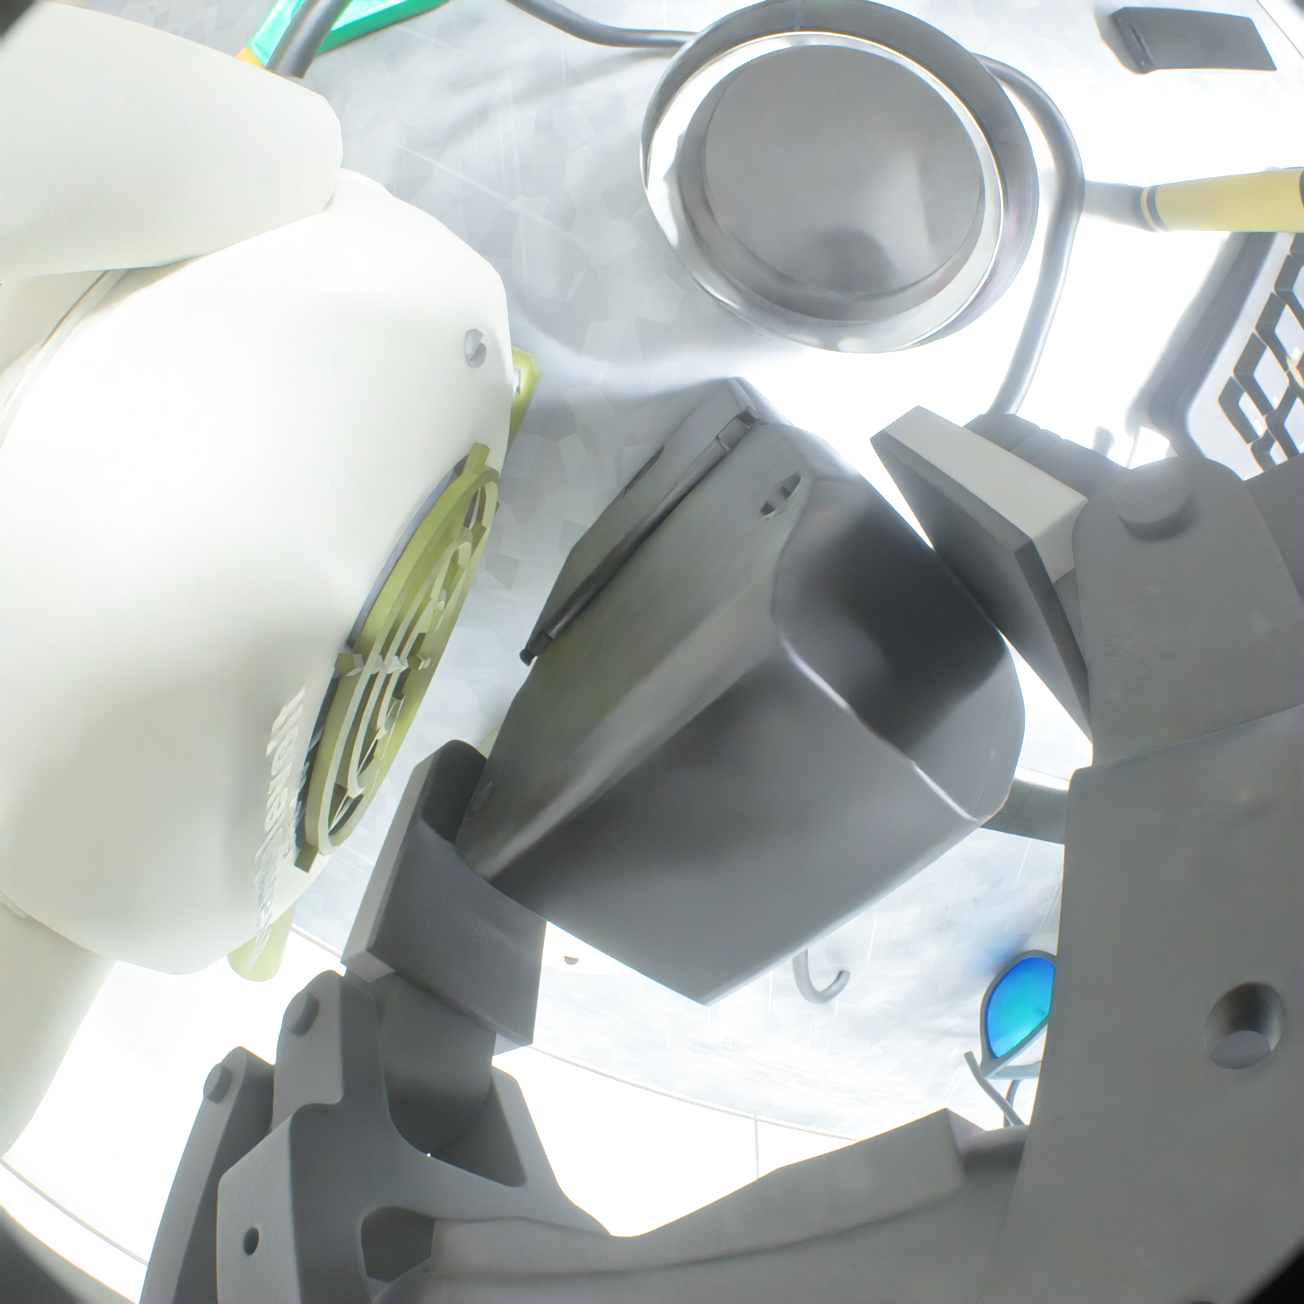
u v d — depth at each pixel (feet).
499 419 0.396
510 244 0.548
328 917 0.935
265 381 0.195
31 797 0.166
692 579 0.222
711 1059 1.050
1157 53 0.370
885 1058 1.053
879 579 0.188
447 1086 0.185
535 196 0.528
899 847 0.193
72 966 0.237
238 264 0.195
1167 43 0.360
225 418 0.186
